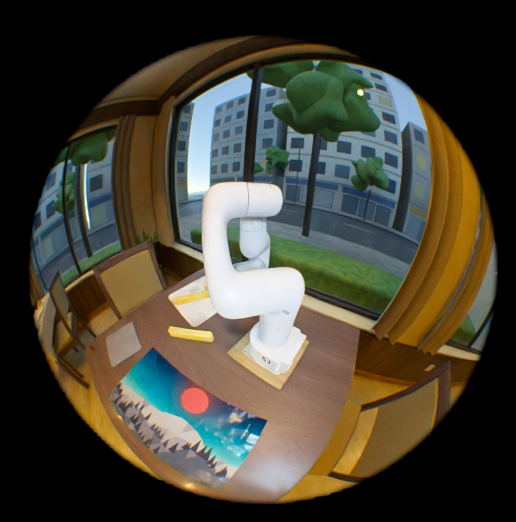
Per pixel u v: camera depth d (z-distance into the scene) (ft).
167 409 0.632
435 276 0.996
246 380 1.047
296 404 0.847
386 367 2.168
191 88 1.412
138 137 2.473
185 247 4.823
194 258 4.379
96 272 1.383
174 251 5.034
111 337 0.999
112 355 0.817
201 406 0.760
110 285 1.670
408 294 1.364
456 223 0.504
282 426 0.669
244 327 1.579
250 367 1.125
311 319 1.721
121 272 1.878
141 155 3.137
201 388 0.911
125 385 0.629
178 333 1.291
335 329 1.570
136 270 2.178
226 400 0.856
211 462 0.283
